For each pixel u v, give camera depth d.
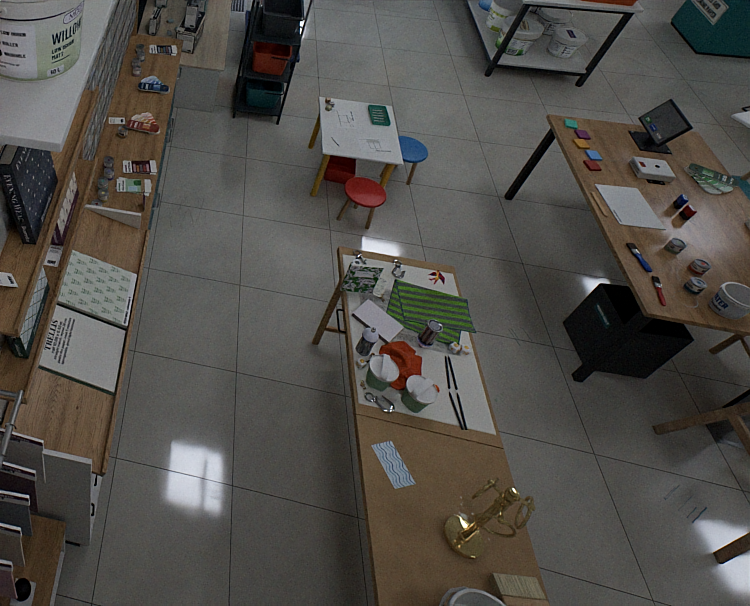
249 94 5.302
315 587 3.062
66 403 2.681
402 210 4.724
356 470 3.423
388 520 2.535
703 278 3.461
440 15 6.658
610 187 3.900
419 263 3.403
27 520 2.056
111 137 4.055
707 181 3.936
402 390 2.902
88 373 2.782
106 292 3.060
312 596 3.038
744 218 3.763
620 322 3.645
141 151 3.967
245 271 4.295
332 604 3.021
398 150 4.488
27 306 2.028
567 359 3.925
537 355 3.934
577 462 3.511
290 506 3.290
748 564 3.242
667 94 5.762
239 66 5.624
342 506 3.301
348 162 4.998
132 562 3.102
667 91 5.793
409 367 2.951
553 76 5.930
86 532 2.961
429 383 2.770
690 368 3.924
